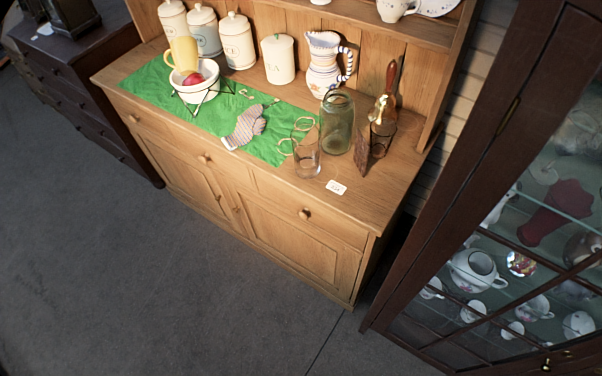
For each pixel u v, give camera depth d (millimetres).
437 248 552
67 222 1830
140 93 1080
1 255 1706
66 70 1221
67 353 1390
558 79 247
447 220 480
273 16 994
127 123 1371
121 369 1355
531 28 232
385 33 672
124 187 1965
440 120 919
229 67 1139
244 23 1004
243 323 1470
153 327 1467
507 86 281
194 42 944
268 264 1634
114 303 1537
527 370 701
